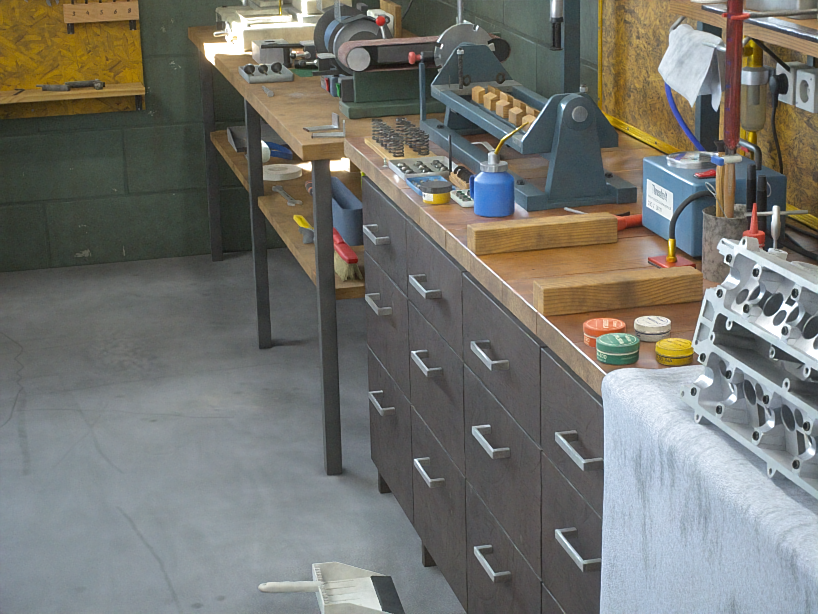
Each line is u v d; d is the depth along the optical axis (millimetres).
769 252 2106
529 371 2818
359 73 4373
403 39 4341
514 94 3872
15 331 5546
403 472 3835
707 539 2032
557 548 2760
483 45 3914
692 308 2634
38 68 6043
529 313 2674
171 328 5535
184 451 4507
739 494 1939
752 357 2092
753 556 1908
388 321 3838
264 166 5487
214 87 6232
